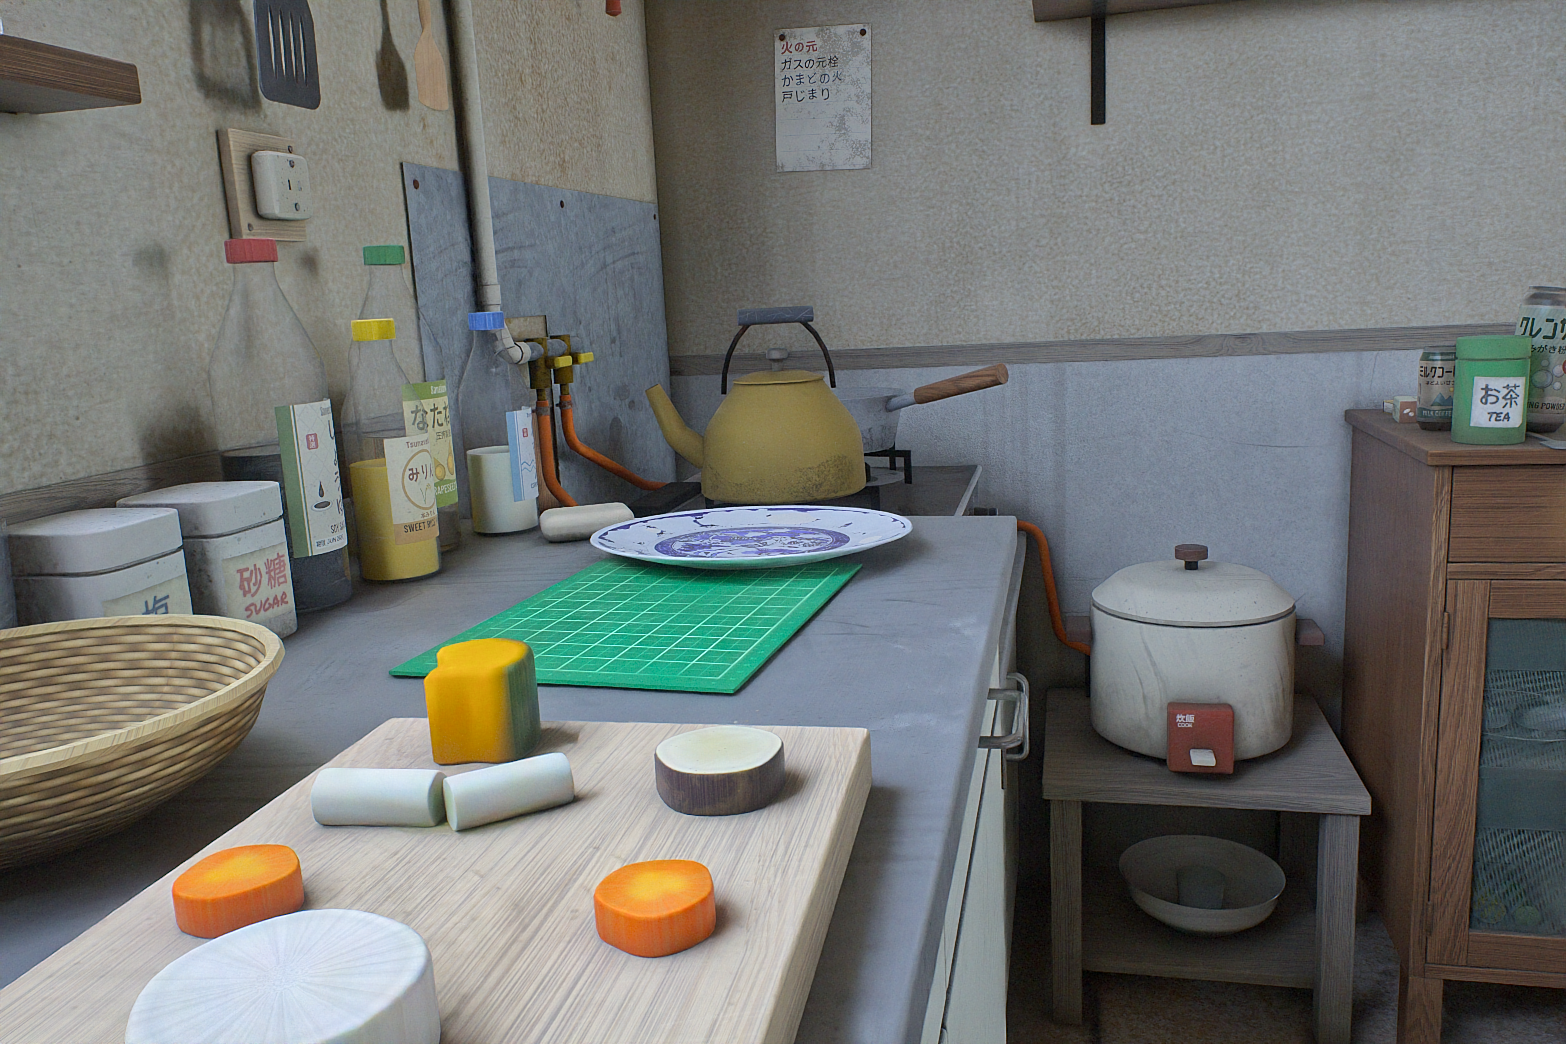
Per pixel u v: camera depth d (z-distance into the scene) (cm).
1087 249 181.7
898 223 187.3
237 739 53.2
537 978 34.5
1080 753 168.2
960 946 73.5
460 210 131.5
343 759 52.1
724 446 124.3
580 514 110.0
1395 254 172.3
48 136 79.0
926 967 41.0
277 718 66.4
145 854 50.3
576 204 162.5
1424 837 146.1
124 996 34.7
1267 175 174.0
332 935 32.2
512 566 101.4
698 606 83.6
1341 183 172.1
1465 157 167.9
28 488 77.3
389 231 118.4
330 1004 29.0
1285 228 174.9
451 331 129.5
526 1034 31.9
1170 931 174.3
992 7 178.0
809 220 190.4
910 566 94.0
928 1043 56.9
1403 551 150.9
